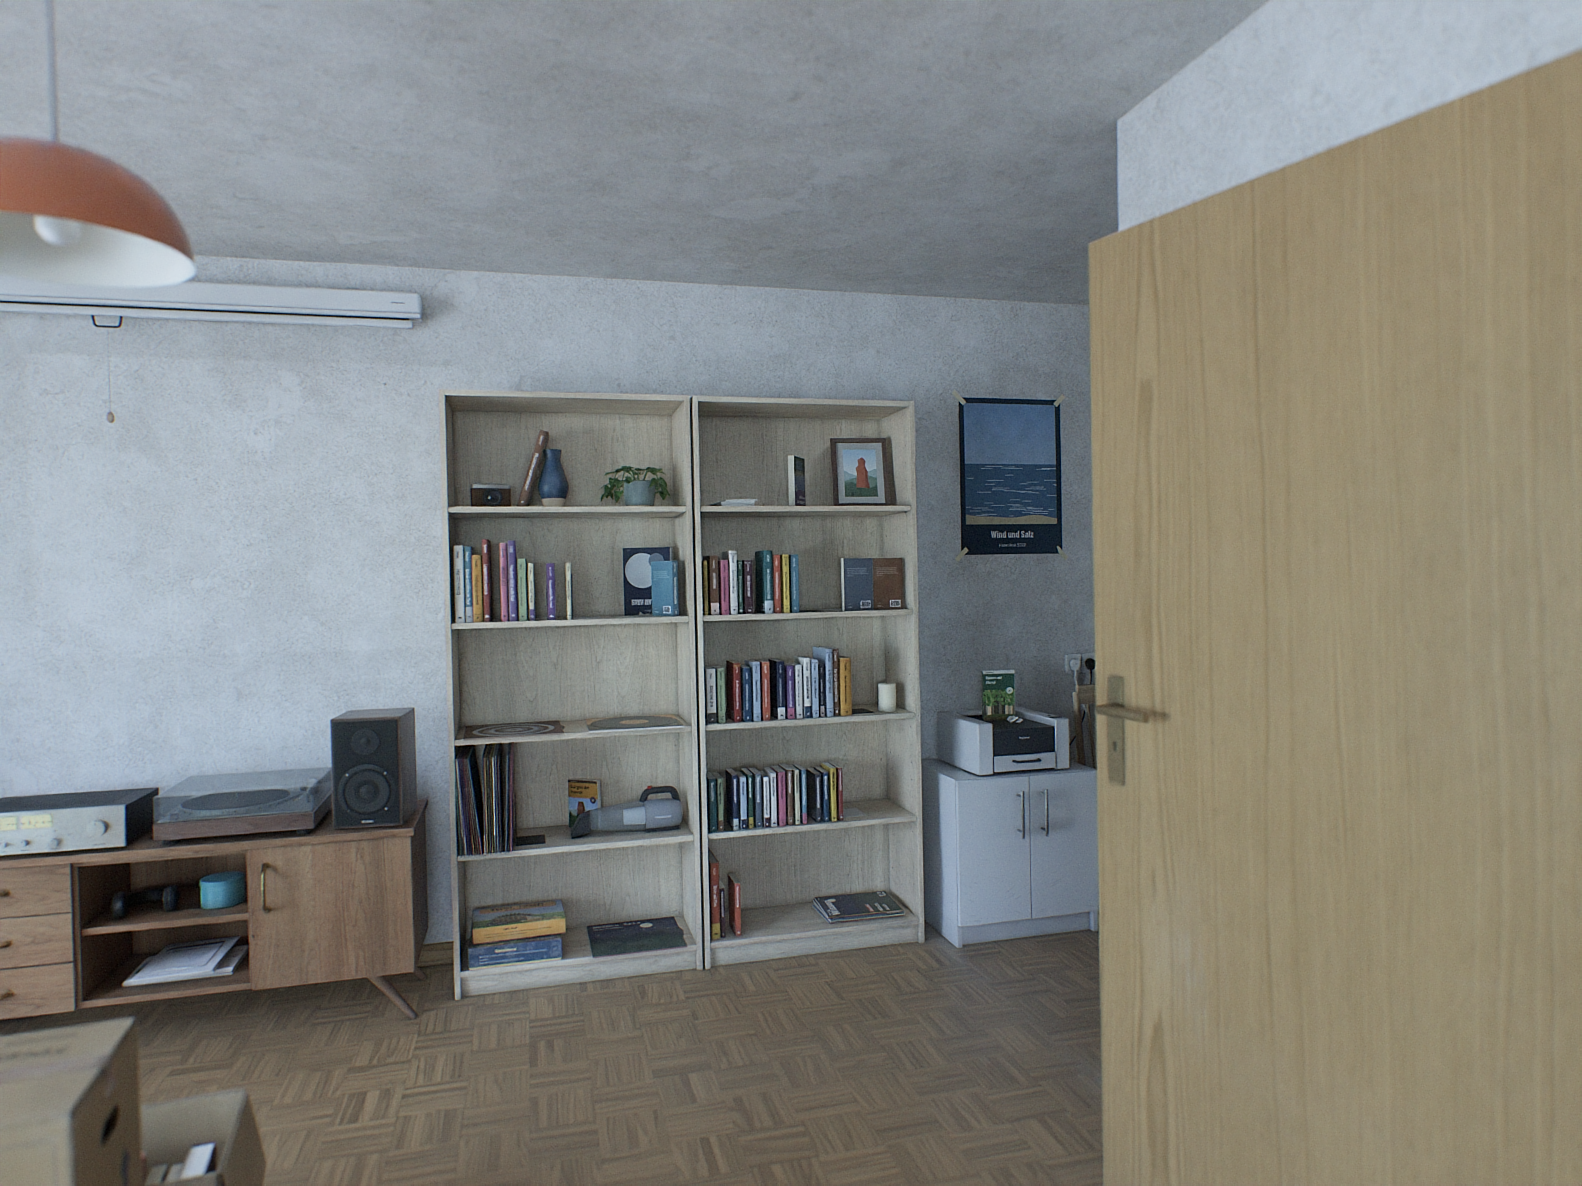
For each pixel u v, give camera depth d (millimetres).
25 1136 1302
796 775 3556
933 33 2058
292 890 2966
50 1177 1312
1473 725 1473
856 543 3898
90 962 2904
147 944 3223
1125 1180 2072
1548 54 1439
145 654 3304
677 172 2733
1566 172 1354
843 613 3567
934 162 2703
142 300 3205
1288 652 1725
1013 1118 2465
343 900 3002
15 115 2328
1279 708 1742
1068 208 3066
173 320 3314
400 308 3400
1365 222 1590
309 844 2976
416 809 3266
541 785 3602
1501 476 1432
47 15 1688
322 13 1940
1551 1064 1398
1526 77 1392
